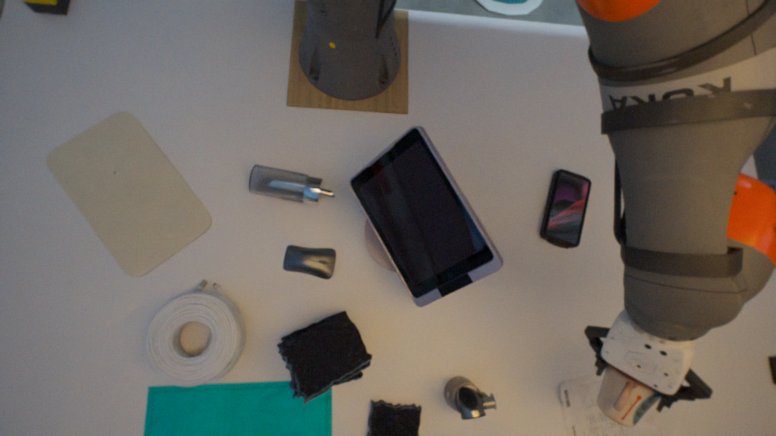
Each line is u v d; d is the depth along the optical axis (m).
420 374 0.789
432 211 0.646
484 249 0.608
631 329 0.522
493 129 0.929
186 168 0.827
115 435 0.708
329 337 0.672
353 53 0.775
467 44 0.972
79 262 0.764
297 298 0.795
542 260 0.871
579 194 0.895
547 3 1.905
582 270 0.876
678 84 0.311
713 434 0.828
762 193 0.379
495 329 0.826
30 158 0.797
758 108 0.301
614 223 0.443
